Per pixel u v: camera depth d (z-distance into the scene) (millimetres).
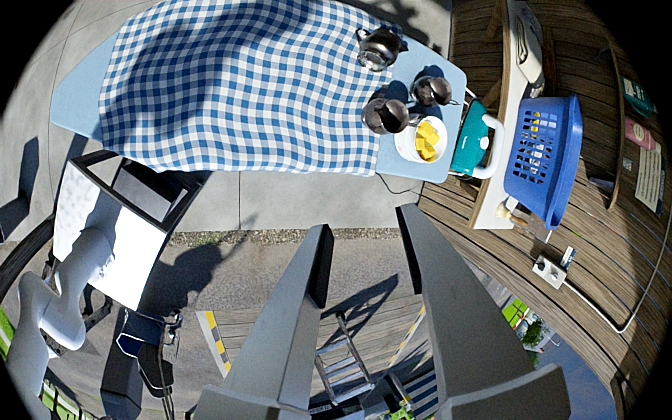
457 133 522
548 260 709
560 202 607
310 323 52
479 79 960
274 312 51
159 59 209
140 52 179
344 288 1961
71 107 141
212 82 280
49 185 523
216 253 1347
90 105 173
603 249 414
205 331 1631
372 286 2098
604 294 381
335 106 384
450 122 494
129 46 156
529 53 351
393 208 1706
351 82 367
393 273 2124
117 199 429
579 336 477
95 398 1464
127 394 933
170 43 200
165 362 1003
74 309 235
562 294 634
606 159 338
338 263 1782
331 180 1400
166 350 1571
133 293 566
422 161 468
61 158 530
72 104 139
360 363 1744
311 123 386
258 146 373
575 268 574
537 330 11385
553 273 670
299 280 57
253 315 1733
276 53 292
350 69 351
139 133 263
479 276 3188
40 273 618
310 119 381
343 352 2604
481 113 471
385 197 1624
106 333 1203
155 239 530
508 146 615
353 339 2508
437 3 864
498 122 428
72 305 233
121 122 233
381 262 1972
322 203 1459
